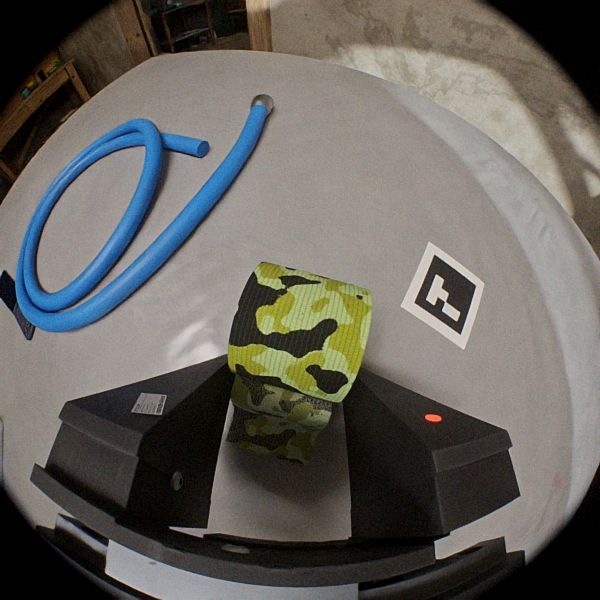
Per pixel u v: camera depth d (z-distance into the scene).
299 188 0.171
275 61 0.252
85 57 0.655
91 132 0.221
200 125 0.199
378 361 0.138
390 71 0.478
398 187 0.174
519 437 0.117
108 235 0.163
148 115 0.215
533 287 0.153
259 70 0.240
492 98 0.349
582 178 0.279
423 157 0.187
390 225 0.164
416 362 0.138
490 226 0.168
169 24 1.304
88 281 0.138
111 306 0.137
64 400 0.123
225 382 0.104
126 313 0.145
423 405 0.063
